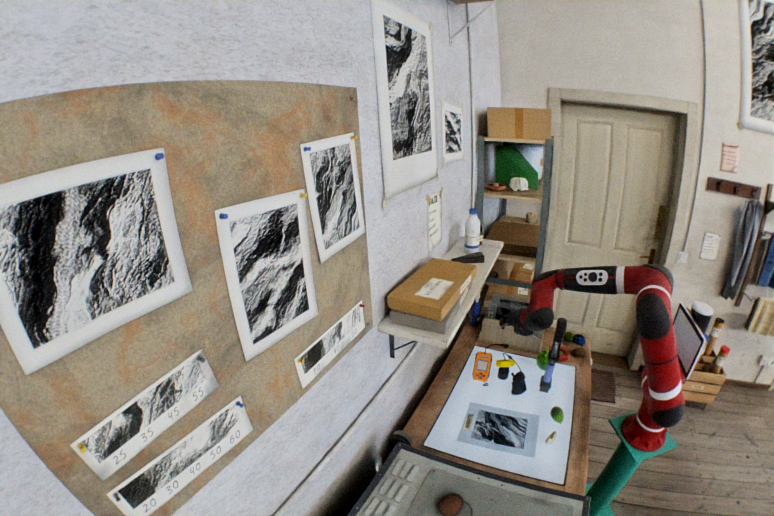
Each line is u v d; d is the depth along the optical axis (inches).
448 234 55.36
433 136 43.52
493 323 60.63
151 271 13.81
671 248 74.11
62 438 9.75
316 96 22.07
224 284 18.03
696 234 68.92
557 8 67.72
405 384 48.36
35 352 8.92
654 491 51.17
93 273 11.26
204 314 17.00
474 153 61.92
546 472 34.79
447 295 35.57
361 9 25.25
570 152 87.35
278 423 24.33
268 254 20.72
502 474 35.89
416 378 52.47
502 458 38.25
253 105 17.58
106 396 11.96
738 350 67.84
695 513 41.45
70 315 10.36
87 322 11.07
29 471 8.30
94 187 10.79
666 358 26.18
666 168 72.79
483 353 52.22
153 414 14.22
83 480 10.35
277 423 24.22
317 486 30.57
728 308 67.71
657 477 54.21
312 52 21.46
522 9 72.66
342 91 24.49
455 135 51.97
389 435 46.34
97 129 10.39
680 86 58.42
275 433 24.10
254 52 17.22
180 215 14.94
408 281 39.34
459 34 49.26
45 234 9.17
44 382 9.28
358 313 31.77
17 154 7.64
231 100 16.18
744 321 65.01
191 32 13.37
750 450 47.84
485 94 69.07
